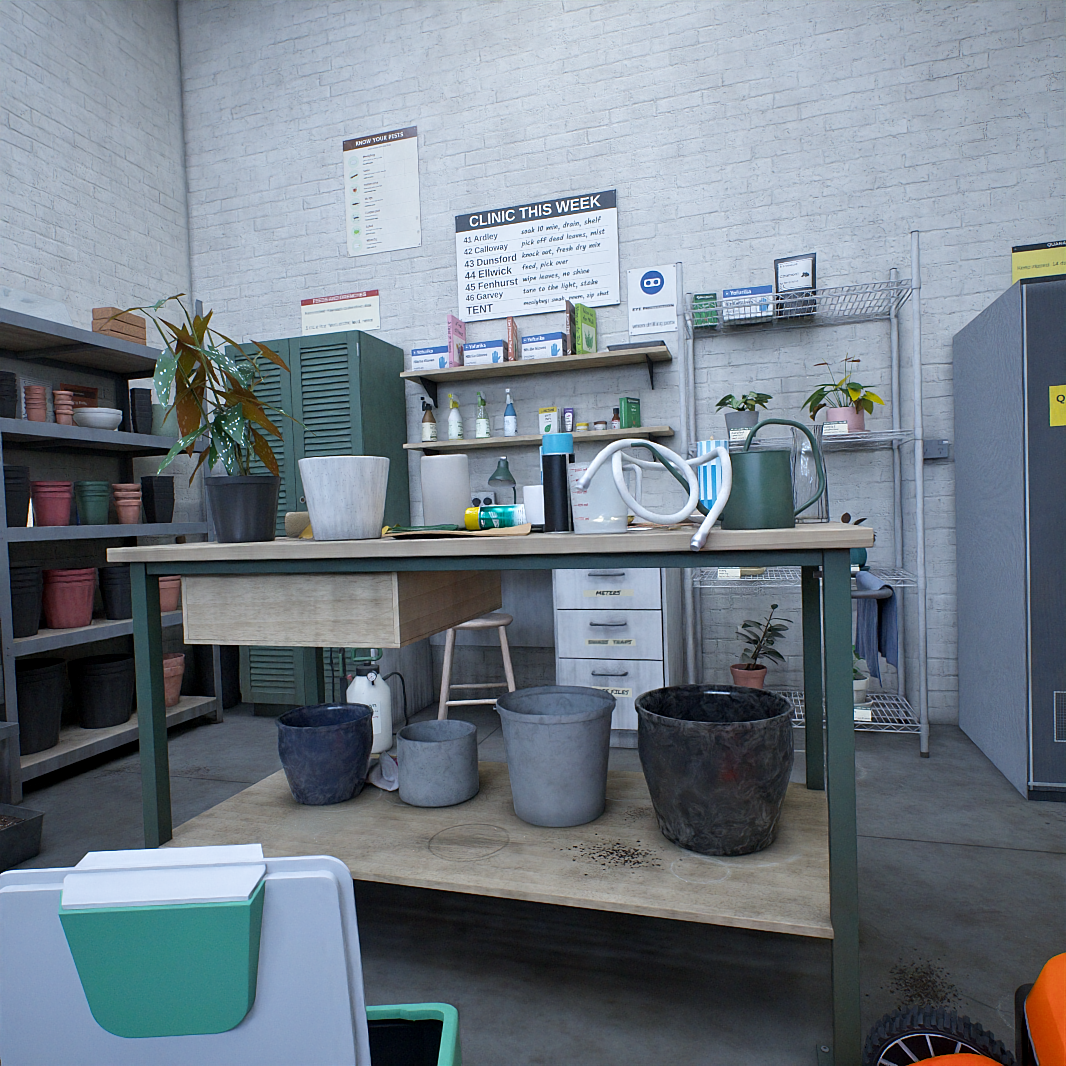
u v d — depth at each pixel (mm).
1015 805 2245
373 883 1906
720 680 3346
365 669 2968
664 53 3305
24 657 3118
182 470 4005
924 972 1465
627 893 1332
